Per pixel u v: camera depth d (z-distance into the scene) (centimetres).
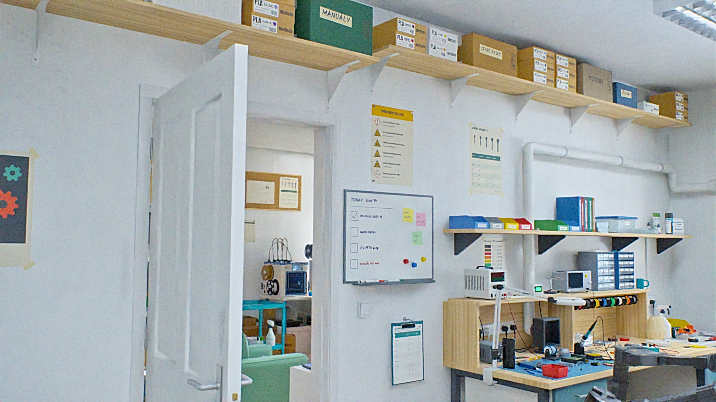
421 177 348.5
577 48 401.8
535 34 375.7
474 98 378.5
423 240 345.8
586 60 427.8
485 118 383.7
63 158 235.9
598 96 417.5
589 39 384.0
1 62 224.8
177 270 222.9
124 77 251.2
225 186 184.0
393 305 331.6
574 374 315.6
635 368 343.2
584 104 424.8
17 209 225.6
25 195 227.4
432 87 357.1
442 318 353.1
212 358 188.9
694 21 339.8
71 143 237.9
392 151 336.2
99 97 244.9
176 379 216.0
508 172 394.6
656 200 506.6
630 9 334.5
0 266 221.5
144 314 250.5
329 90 310.8
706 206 497.3
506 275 388.7
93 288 240.2
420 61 327.8
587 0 322.7
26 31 230.3
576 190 438.9
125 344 246.5
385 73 336.0
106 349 242.0
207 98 201.2
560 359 356.5
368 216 322.9
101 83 245.7
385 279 327.8
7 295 222.4
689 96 511.9
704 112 501.9
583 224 409.5
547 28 365.1
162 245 239.4
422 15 346.1
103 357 241.2
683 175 512.7
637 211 487.8
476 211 374.7
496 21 354.4
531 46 398.6
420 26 319.5
